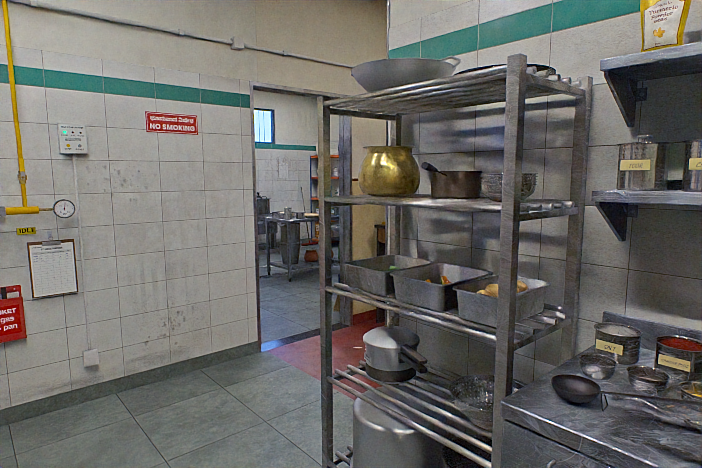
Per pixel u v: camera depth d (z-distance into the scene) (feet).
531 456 3.521
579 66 5.034
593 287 5.130
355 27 13.004
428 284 5.137
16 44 8.048
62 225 8.760
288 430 8.281
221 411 8.954
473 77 4.252
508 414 3.639
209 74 10.372
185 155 10.178
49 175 8.544
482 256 6.195
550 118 5.328
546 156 5.404
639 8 4.554
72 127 8.585
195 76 10.153
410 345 6.161
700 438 3.159
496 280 5.414
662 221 4.568
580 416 3.453
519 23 5.509
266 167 28.457
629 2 4.615
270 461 7.384
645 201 3.930
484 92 4.988
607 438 3.164
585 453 3.200
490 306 4.558
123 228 9.481
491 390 6.080
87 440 7.981
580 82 4.689
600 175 4.970
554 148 5.324
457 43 6.195
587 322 5.214
